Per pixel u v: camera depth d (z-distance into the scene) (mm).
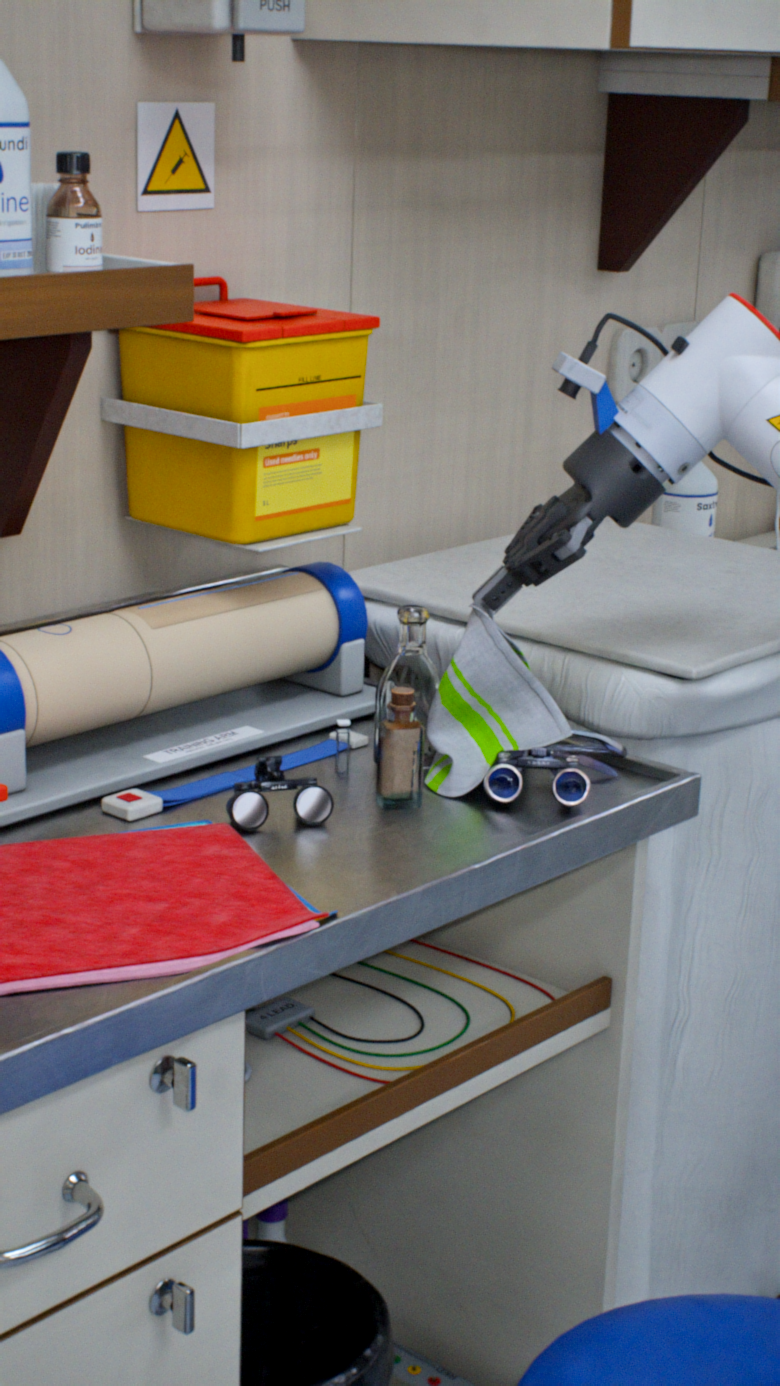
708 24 1741
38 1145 1298
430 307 2124
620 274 2354
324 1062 1718
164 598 1901
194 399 1759
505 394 2246
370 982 1870
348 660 1897
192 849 1558
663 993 1930
